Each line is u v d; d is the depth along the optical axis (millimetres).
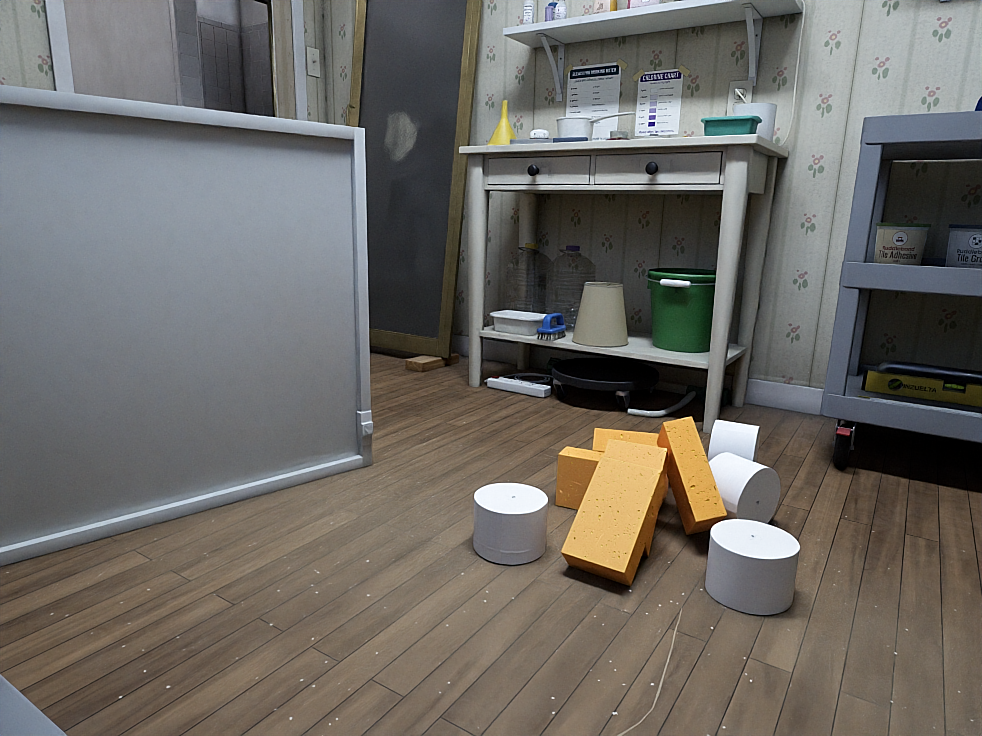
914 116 1380
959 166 1744
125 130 1101
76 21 4007
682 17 1948
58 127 1039
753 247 1993
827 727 785
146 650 891
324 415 1465
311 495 1385
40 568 1084
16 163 1012
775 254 2034
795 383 2072
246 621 958
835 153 1896
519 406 2061
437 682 844
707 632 959
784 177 1980
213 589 1036
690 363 1846
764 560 979
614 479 1145
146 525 1231
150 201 1147
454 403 2076
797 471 1583
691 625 975
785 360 2075
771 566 981
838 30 1837
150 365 1198
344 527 1249
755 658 905
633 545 1057
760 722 790
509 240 2553
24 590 1022
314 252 1374
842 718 799
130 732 752
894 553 1201
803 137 1933
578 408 2055
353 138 1366
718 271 1745
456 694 824
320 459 1480
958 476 1576
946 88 1729
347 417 1507
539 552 1151
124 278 1143
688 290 1892
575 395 2202
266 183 1278
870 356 1942
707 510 1158
